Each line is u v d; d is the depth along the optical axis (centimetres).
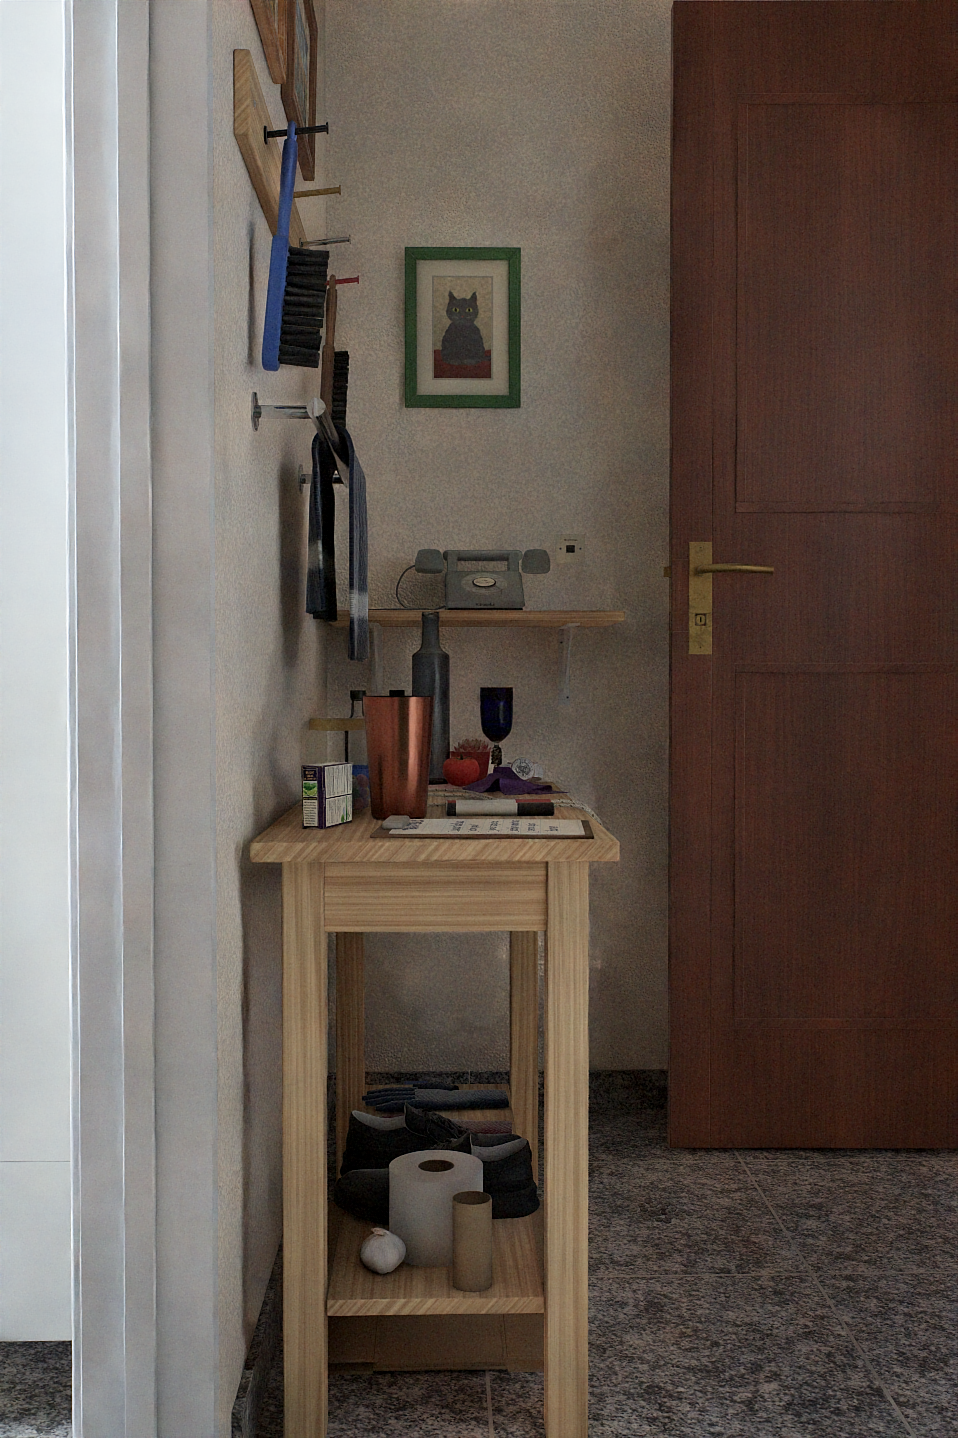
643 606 270.8
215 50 135.6
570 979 151.3
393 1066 271.5
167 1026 133.0
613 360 269.5
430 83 267.3
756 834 245.5
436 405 266.9
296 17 200.4
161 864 132.7
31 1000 154.1
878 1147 246.6
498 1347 171.9
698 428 243.9
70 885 133.1
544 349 269.1
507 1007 271.9
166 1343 133.8
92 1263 133.4
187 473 131.9
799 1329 179.5
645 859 272.0
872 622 244.5
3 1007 154.1
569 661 270.2
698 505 244.2
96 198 131.0
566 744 271.0
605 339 269.4
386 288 268.0
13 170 152.0
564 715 270.9
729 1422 157.0
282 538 193.0
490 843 147.7
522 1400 161.8
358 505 191.9
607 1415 158.5
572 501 269.9
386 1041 271.4
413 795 168.3
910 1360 171.3
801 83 242.4
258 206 167.7
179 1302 133.7
